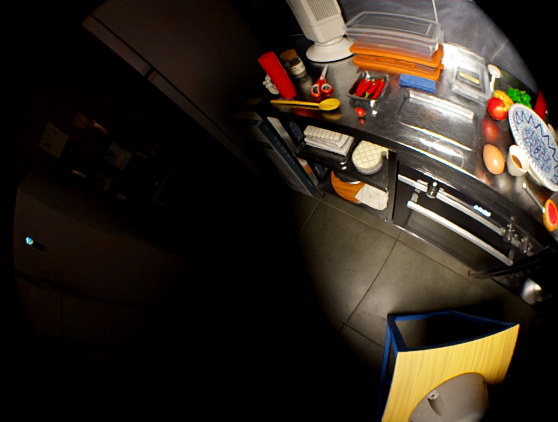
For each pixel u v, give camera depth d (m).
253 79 1.113
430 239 0.845
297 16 0.545
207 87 0.933
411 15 0.392
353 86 0.545
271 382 1.125
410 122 0.424
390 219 0.986
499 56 0.226
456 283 0.878
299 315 1.243
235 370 1.259
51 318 0.616
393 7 0.405
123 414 0.513
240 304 1.447
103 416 0.996
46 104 0.536
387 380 0.767
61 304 0.768
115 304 1.228
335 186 1.224
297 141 1.106
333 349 1.070
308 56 0.714
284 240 1.477
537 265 0.262
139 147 1.517
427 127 0.420
